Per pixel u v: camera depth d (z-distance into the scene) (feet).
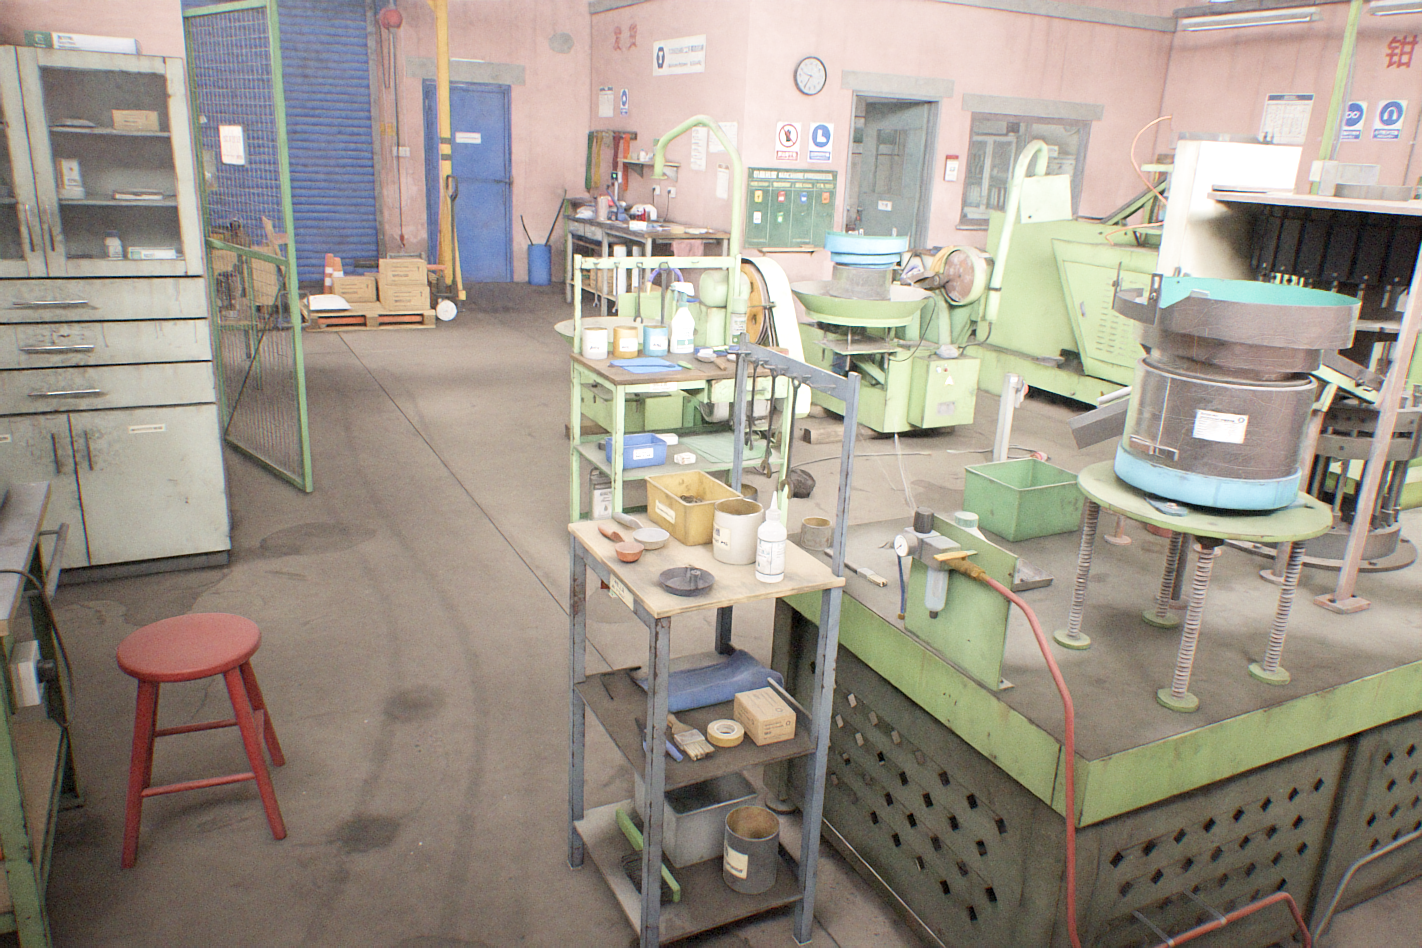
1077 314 21.236
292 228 13.769
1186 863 8.013
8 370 11.842
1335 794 6.710
